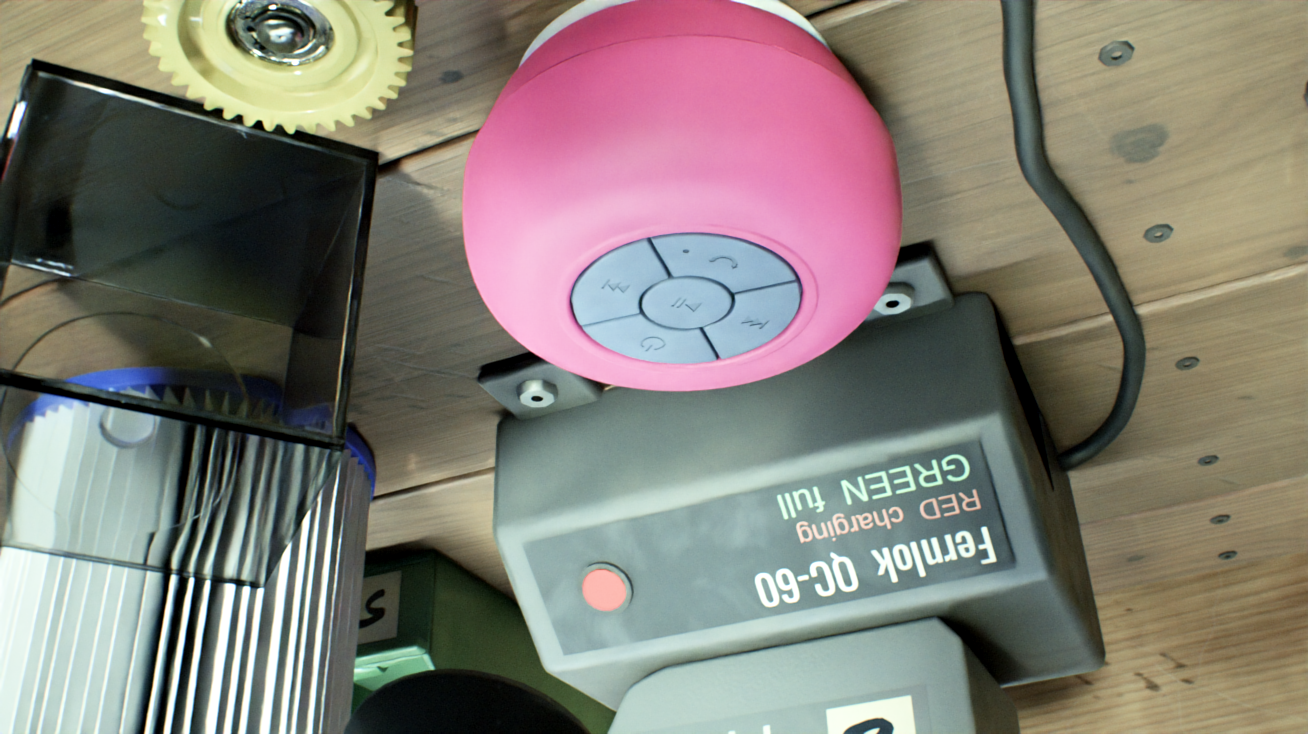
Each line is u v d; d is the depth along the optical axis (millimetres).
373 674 523
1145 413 408
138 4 253
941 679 340
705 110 224
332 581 371
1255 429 421
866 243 243
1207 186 314
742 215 231
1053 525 347
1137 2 263
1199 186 314
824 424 344
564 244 236
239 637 336
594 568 362
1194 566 518
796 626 354
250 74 238
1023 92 275
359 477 401
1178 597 528
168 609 330
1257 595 515
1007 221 323
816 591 348
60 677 321
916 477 333
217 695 325
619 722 372
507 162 236
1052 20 266
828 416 344
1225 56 276
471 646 479
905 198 314
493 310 261
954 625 358
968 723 331
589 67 232
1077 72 279
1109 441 401
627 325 259
